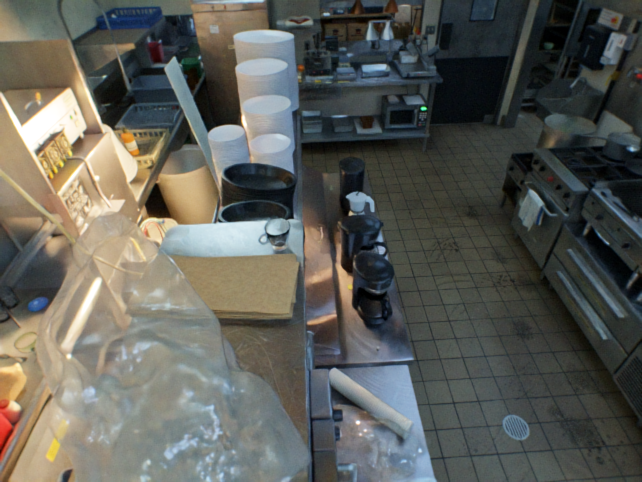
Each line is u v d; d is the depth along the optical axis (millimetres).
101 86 3925
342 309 1953
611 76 3551
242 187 1351
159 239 3268
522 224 3442
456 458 2290
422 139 5303
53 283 2365
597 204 2627
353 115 5376
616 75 3419
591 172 3076
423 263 3512
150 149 3360
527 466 2251
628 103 3371
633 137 2990
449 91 5291
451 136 5353
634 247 2342
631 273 2506
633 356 2318
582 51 3716
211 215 3853
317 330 1760
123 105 4018
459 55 5005
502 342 2877
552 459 2277
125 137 3177
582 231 2825
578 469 2235
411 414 1550
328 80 4430
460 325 2998
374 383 1652
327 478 733
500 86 5288
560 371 2694
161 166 3143
